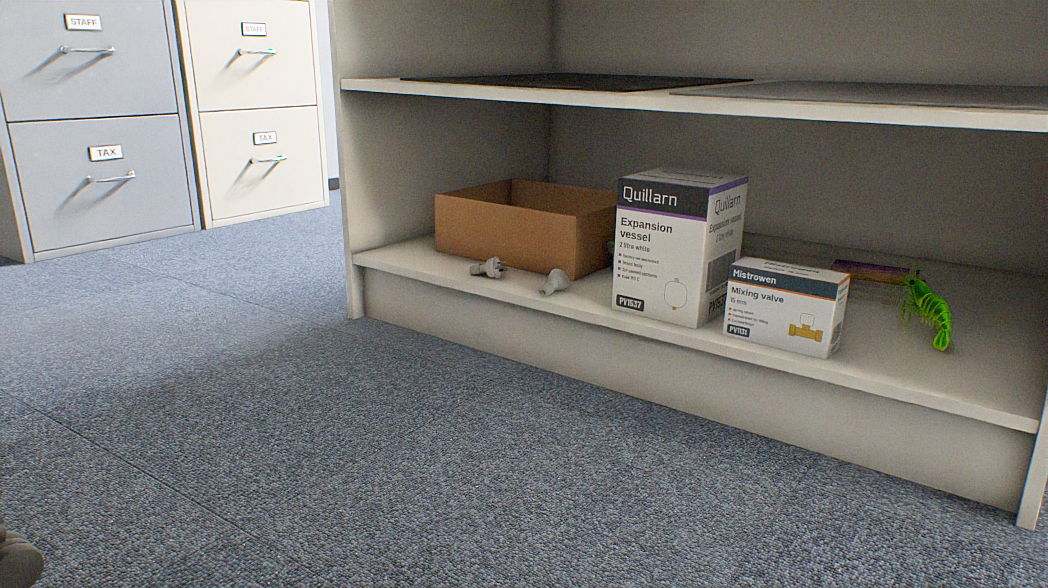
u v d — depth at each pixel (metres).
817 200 1.662
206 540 0.877
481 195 1.651
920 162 1.530
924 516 0.944
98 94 1.982
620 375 1.251
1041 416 0.904
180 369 1.327
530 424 1.150
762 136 1.697
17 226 1.893
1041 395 0.956
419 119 1.616
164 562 0.841
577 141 1.979
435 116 1.654
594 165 1.967
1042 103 0.920
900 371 1.018
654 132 1.846
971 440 0.963
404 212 1.633
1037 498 0.910
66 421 1.145
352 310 1.570
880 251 1.613
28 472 1.013
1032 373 1.020
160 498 0.956
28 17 1.829
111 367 1.332
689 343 1.131
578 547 0.871
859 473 1.034
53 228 1.957
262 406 1.196
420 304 1.490
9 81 1.822
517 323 1.354
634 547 0.873
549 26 1.928
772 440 1.115
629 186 1.165
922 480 1.010
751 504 0.959
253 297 1.701
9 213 1.899
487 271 1.383
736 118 1.721
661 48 1.784
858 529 0.915
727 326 1.125
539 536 0.889
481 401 1.221
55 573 0.825
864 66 1.546
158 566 0.835
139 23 2.030
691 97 1.068
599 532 0.898
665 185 1.128
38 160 1.901
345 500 0.954
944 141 1.497
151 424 1.138
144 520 0.913
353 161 1.491
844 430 1.054
